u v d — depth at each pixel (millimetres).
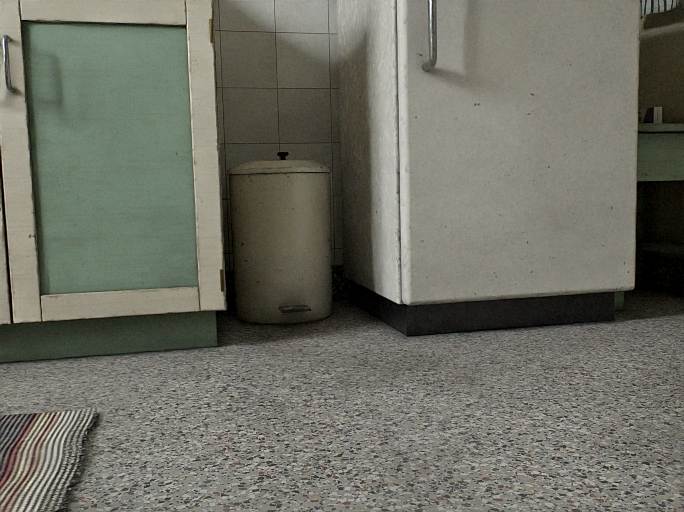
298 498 724
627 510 680
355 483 757
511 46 1423
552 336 1454
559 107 1462
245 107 1882
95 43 1289
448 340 1441
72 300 1315
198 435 919
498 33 1414
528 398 1040
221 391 1117
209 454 851
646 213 2058
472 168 1427
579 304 1579
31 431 931
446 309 1501
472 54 1404
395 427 930
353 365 1259
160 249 1351
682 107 1894
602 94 1483
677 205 1931
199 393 1109
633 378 1131
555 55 1448
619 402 1011
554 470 778
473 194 1433
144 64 1313
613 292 1597
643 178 1709
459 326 1512
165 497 735
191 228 1362
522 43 1428
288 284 1642
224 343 1466
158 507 712
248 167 1630
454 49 1394
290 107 1911
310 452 850
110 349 1389
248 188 1633
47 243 1301
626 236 1529
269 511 697
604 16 1467
